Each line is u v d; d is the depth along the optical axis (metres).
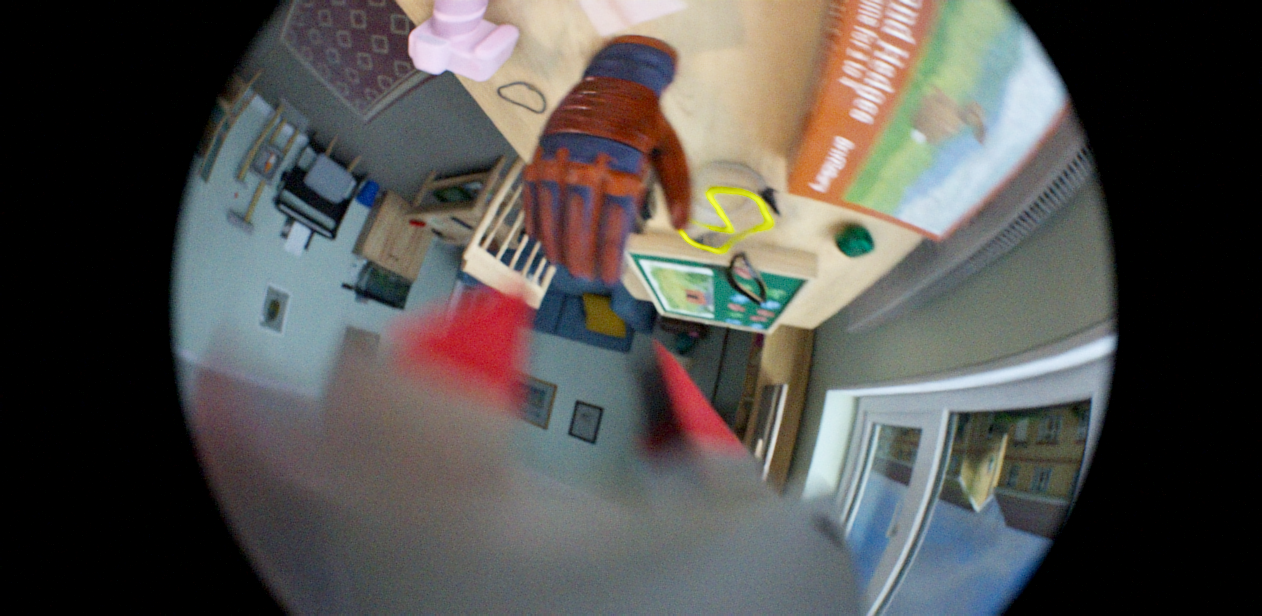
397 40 0.608
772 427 1.159
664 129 0.207
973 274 0.340
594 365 2.909
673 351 2.777
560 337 3.080
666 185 0.211
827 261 0.495
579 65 0.238
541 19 0.180
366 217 2.180
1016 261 0.206
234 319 0.681
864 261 0.447
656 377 0.080
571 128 0.181
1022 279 0.191
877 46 0.098
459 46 0.161
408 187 2.085
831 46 0.123
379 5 0.376
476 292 3.560
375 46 0.589
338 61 0.562
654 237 0.566
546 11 0.171
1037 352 0.143
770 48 0.175
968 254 0.294
